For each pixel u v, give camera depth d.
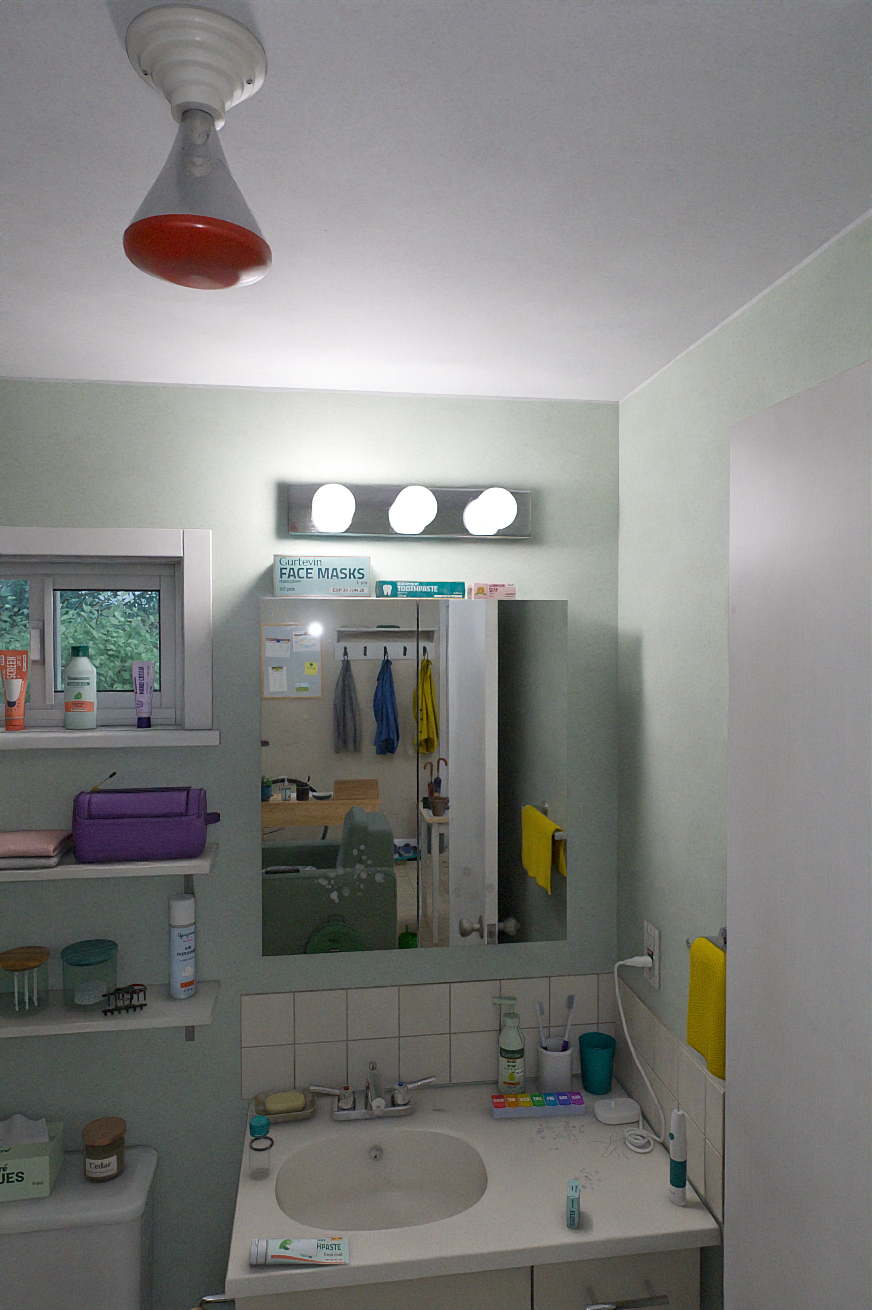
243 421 1.728
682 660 1.533
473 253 1.132
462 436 1.793
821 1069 0.836
